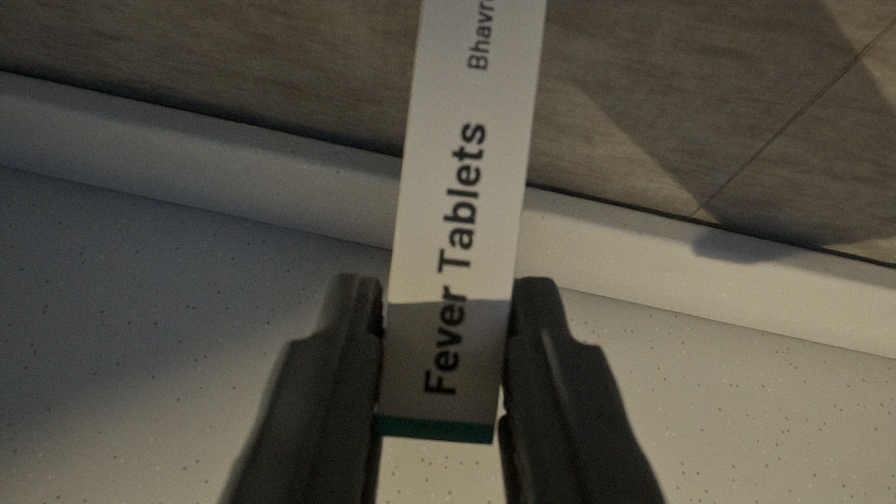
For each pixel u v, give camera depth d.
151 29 0.194
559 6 0.156
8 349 0.232
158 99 0.231
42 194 0.273
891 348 0.279
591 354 0.084
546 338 0.087
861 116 0.171
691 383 0.269
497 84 0.094
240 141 0.223
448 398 0.096
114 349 0.239
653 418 0.257
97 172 0.262
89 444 0.218
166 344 0.243
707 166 0.206
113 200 0.277
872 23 0.142
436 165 0.094
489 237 0.095
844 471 0.257
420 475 0.230
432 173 0.094
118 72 0.219
